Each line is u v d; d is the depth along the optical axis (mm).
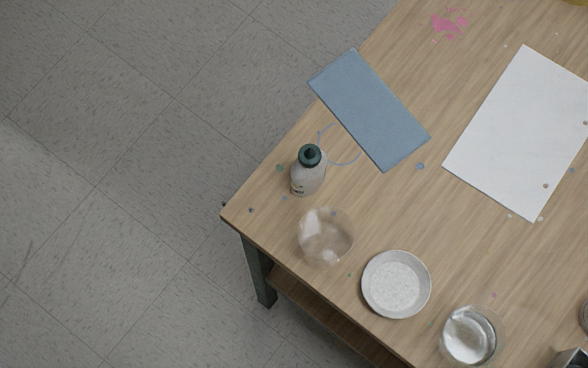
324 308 1554
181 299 1980
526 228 1144
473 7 1234
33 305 1976
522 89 1194
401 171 1166
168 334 1958
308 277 1125
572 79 1198
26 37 2165
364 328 1110
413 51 1215
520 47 1217
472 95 1197
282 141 1178
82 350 1948
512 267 1129
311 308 1554
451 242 1138
